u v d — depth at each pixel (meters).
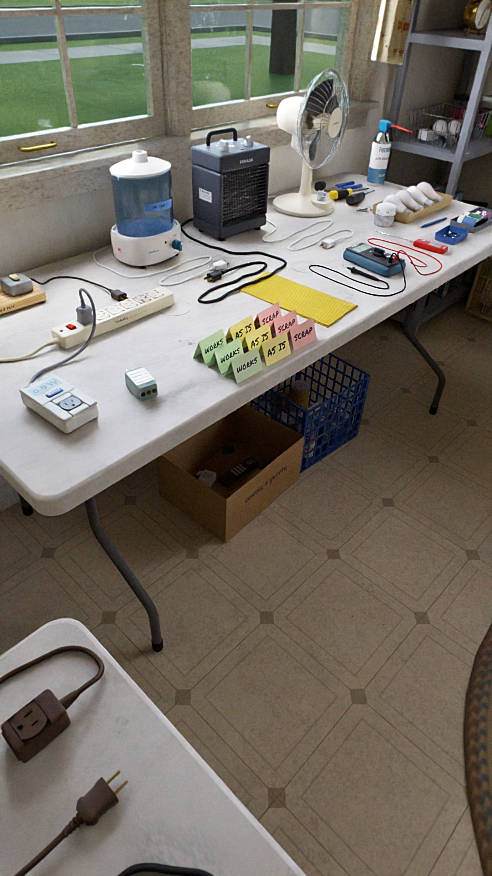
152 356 1.149
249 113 1.824
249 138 1.544
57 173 1.357
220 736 1.285
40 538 1.704
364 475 1.960
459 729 1.314
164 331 1.227
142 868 0.498
